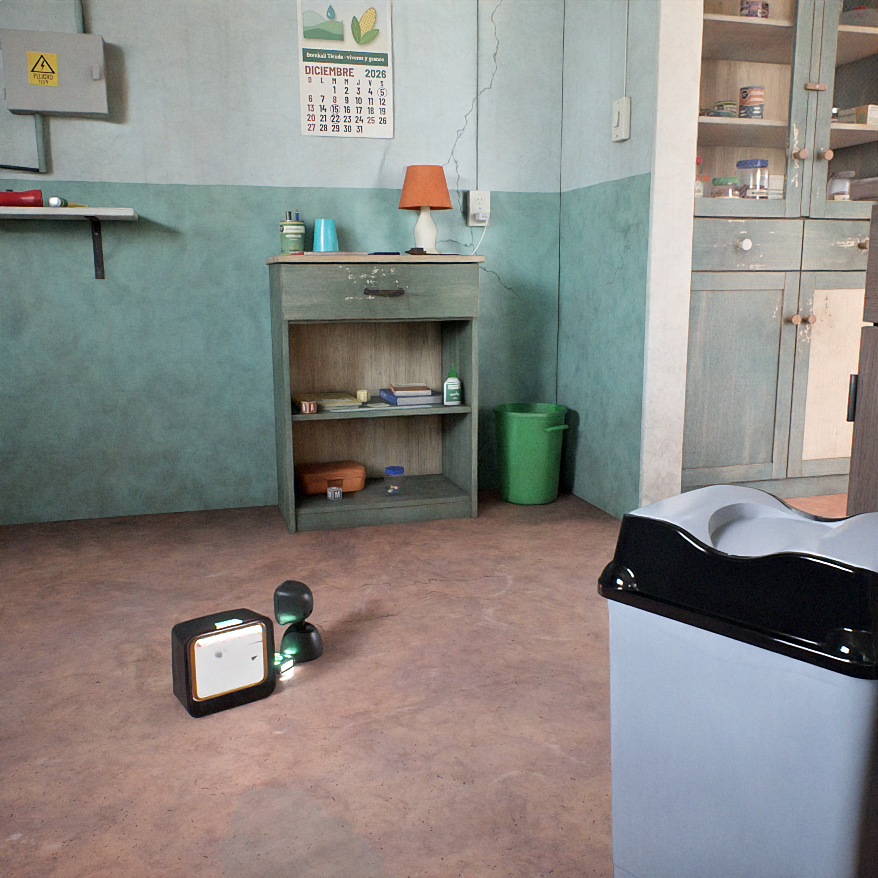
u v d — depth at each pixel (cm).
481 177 286.2
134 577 217.6
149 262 262.6
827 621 81.4
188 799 124.5
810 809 85.3
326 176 272.5
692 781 95.3
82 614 193.6
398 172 278.5
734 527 99.6
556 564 225.2
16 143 247.4
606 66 258.1
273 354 272.9
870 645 78.7
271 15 260.0
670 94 231.8
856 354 285.6
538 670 164.6
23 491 264.4
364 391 273.5
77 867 110.2
